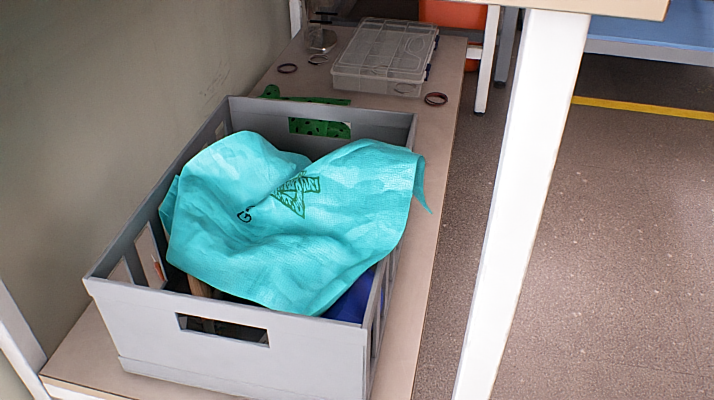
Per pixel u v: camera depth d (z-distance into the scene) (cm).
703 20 155.6
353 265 59.9
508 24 157.3
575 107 161.2
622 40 144.6
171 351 60.7
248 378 60.7
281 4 146.5
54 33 67.3
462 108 160.6
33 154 66.8
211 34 109.7
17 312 62.1
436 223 87.9
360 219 62.5
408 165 58.8
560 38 27.2
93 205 80.2
